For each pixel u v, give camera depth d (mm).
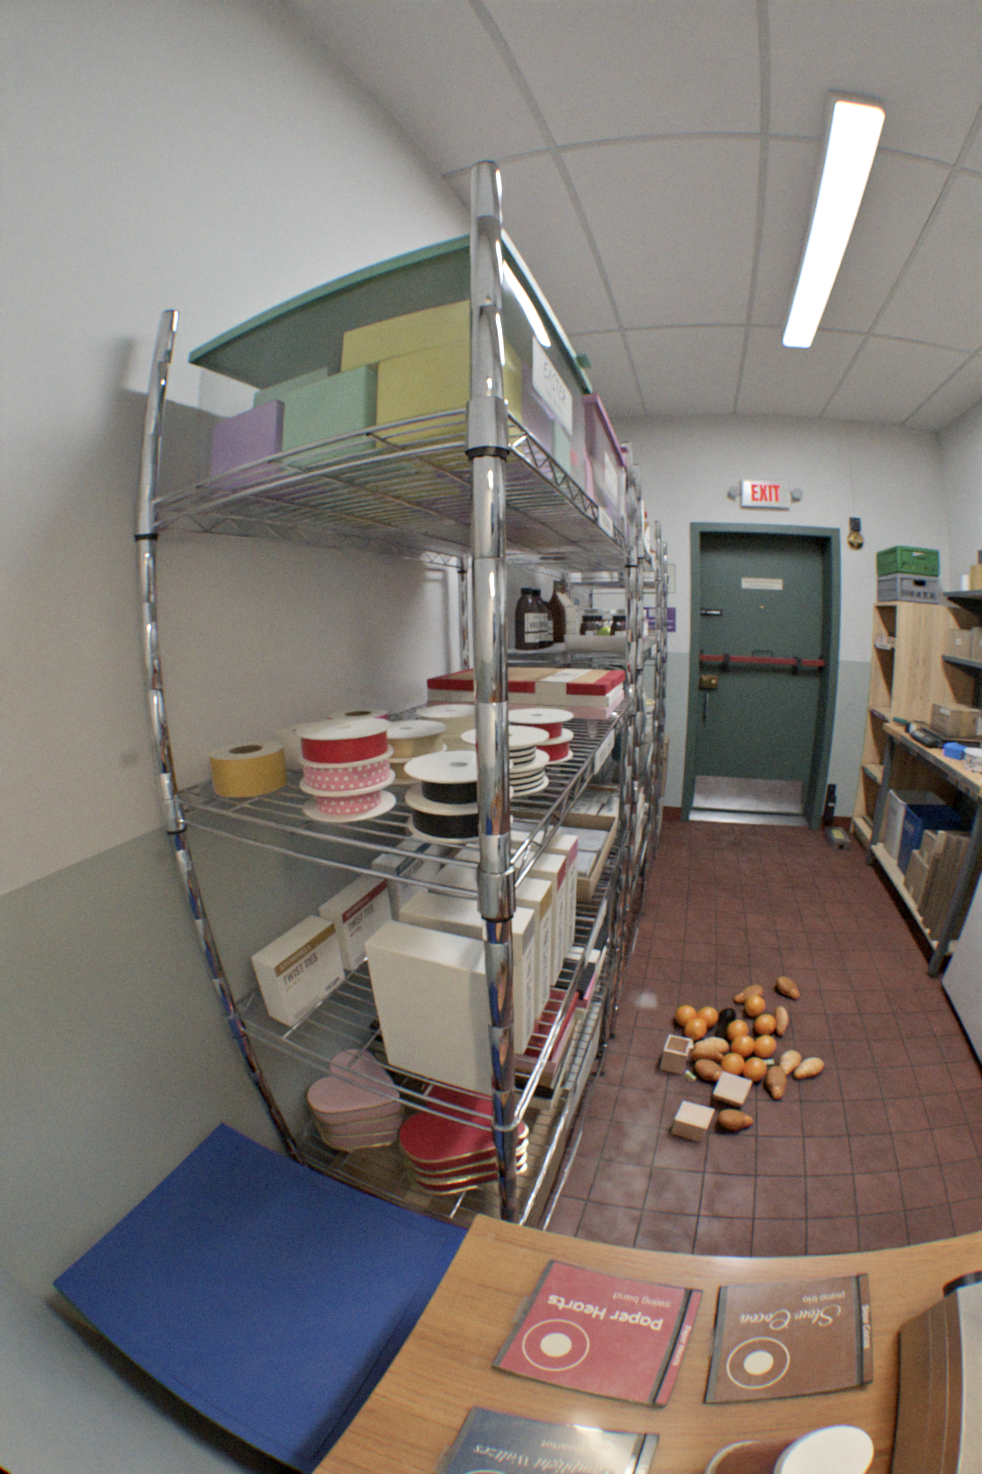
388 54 463
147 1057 489
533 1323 219
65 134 161
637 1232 845
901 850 2291
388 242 844
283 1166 503
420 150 847
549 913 638
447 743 713
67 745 436
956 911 1512
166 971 548
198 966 602
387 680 1073
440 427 368
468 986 469
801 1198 833
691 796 3786
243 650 694
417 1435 103
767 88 477
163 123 267
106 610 474
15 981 339
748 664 3466
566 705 970
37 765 399
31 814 390
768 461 2913
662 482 3189
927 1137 866
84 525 427
